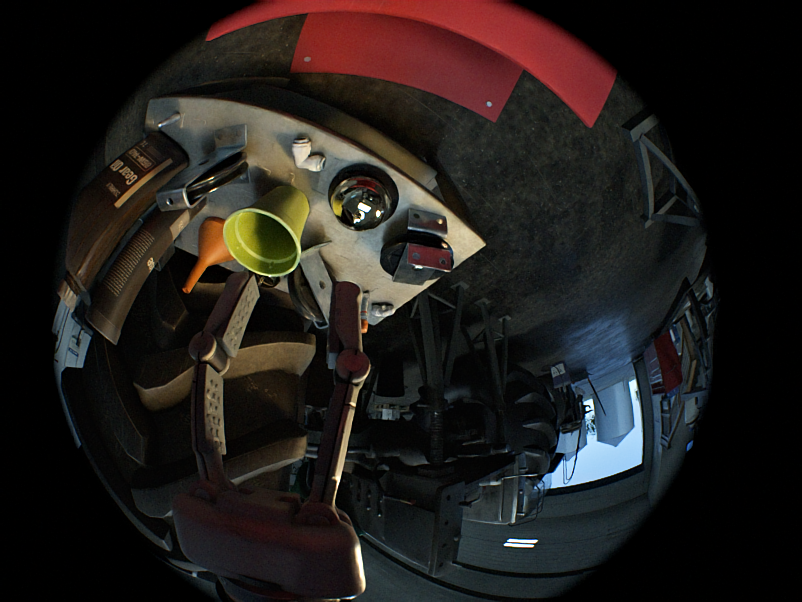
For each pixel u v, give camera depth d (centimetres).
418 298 86.8
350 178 18.1
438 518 39.7
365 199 18.2
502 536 337.9
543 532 249.9
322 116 29.6
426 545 39.2
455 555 32.1
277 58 19.9
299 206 19.8
